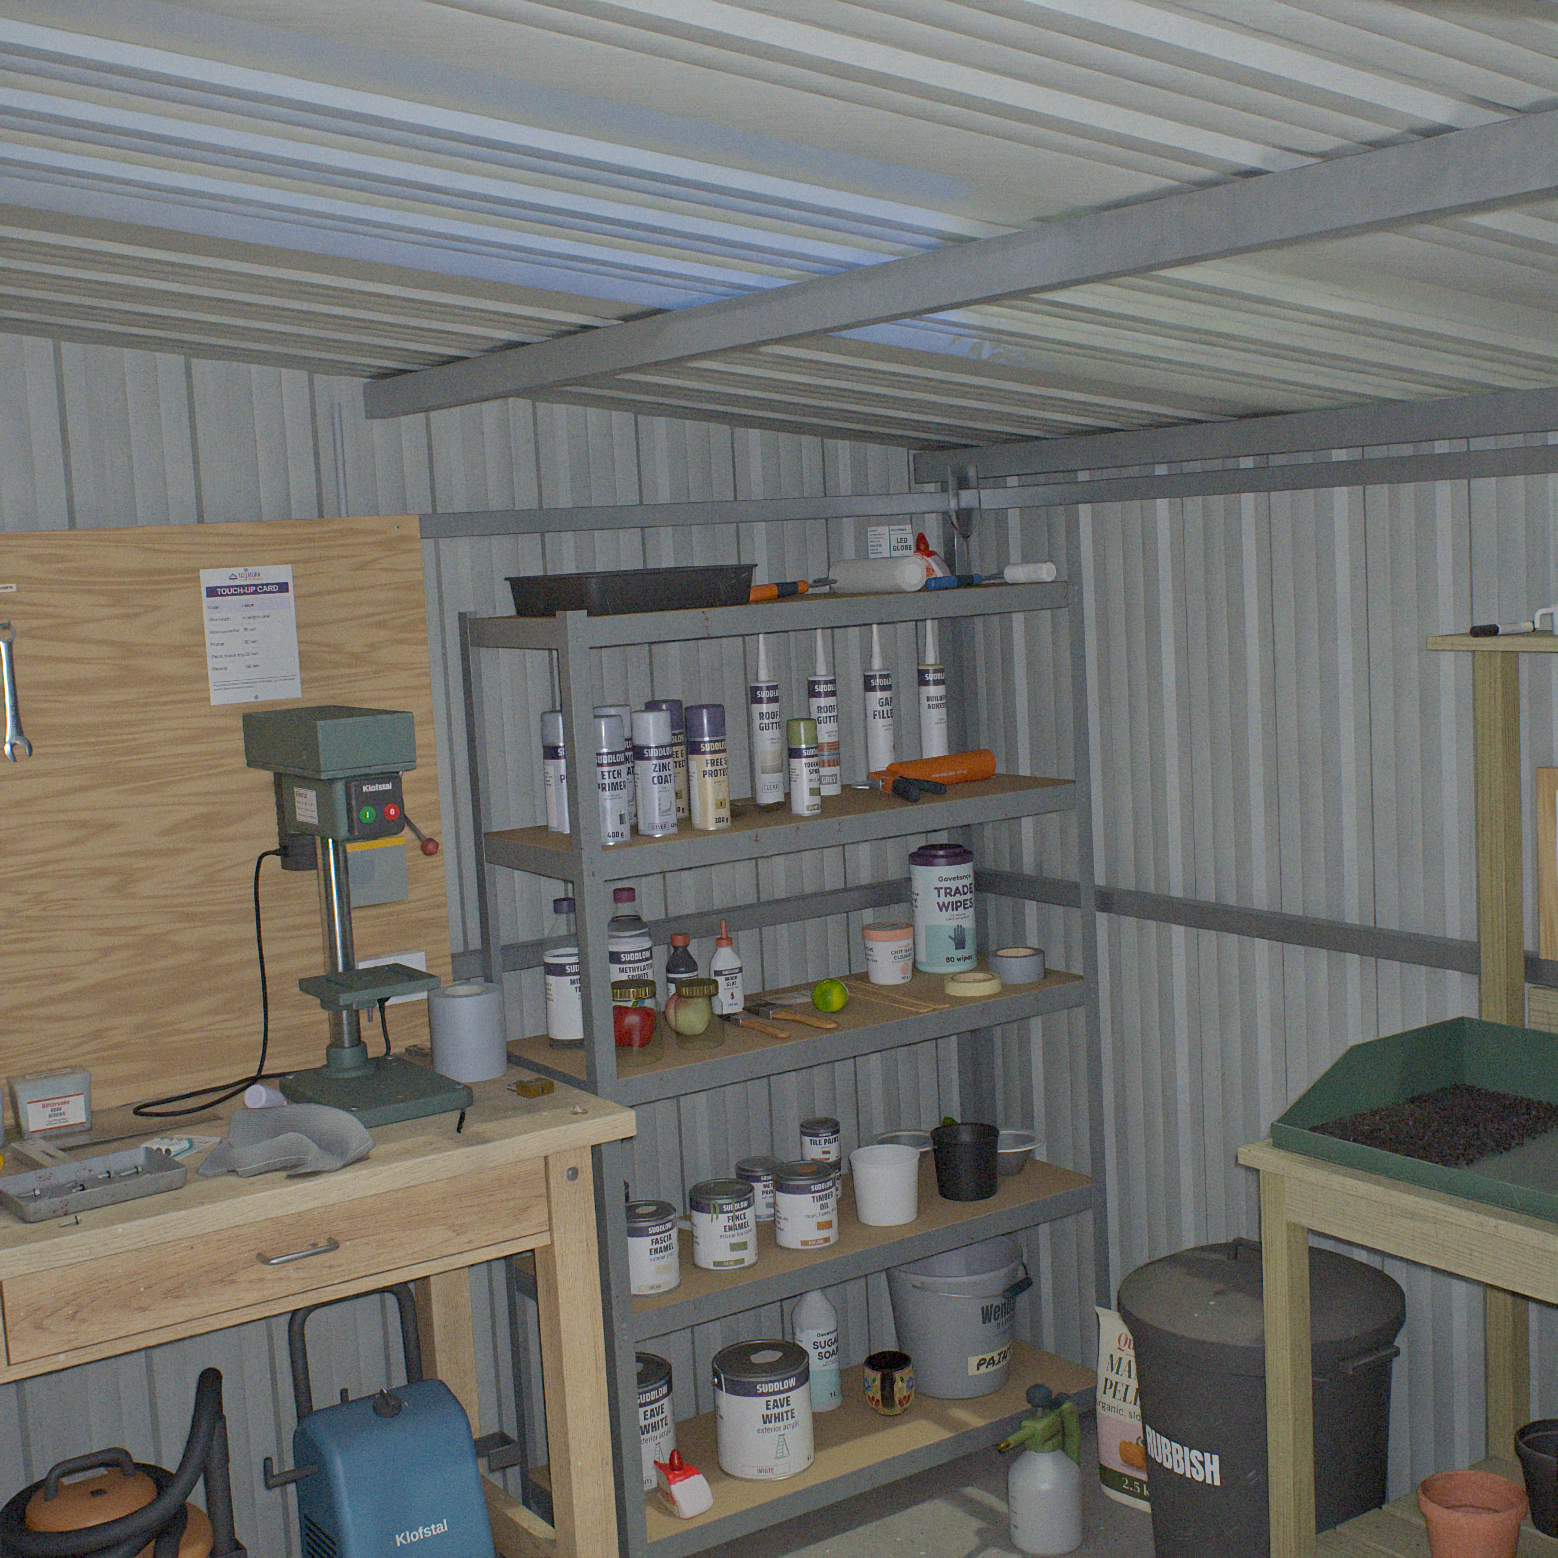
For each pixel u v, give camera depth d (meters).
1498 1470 3.112
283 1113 2.910
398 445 3.498
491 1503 3.392
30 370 3.163
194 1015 3.307
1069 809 3.977
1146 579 3.742
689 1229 3.743
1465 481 3.176
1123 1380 3.671
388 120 1.826
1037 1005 3.787
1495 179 1.636
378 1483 3.063
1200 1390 3.141
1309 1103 2.884
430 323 2.917
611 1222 3.317
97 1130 3.115
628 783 3.563
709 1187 3.567
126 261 2.537
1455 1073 3.054
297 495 3.407
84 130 1.914
